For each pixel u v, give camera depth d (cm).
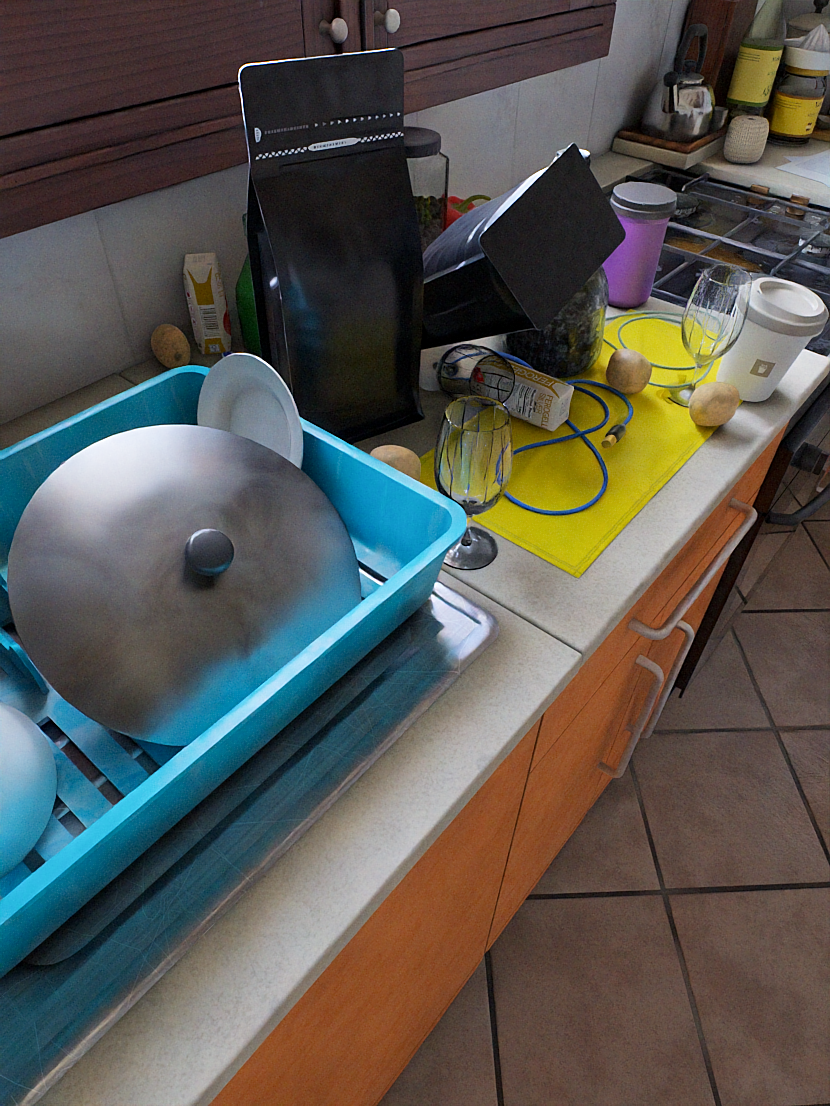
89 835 37.2
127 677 46.8
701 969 123.4
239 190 85.5
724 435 77.6
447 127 107.6
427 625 58.0
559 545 65.0
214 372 64.8
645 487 70.9
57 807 47.1
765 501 106.9
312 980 41.6
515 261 61.5
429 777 49.0
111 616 47.3
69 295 75.7
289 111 56.6
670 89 134.8
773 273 104.0
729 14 139.7
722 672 167.7
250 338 85.6
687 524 67.4
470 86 103.8
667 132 141.2
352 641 51.0
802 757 152.5
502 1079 111.9
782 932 127.8
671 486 71.3
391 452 66.4
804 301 77.2
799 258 116.8
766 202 135.5
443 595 60.1
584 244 65.0
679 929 127.9
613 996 120.3
